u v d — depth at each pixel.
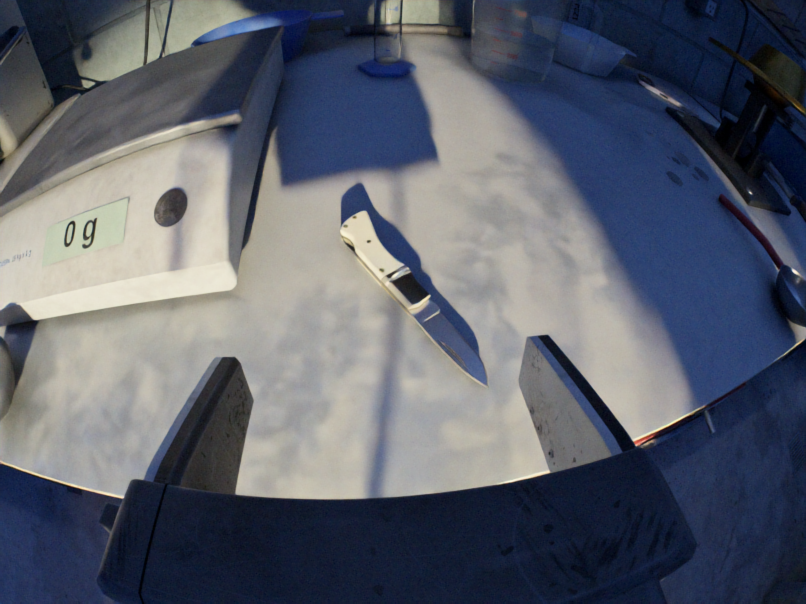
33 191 0.152
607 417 0.071
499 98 0.322
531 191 0.239
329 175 0.241
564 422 0.084
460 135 0.274
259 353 0.170
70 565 0.588
